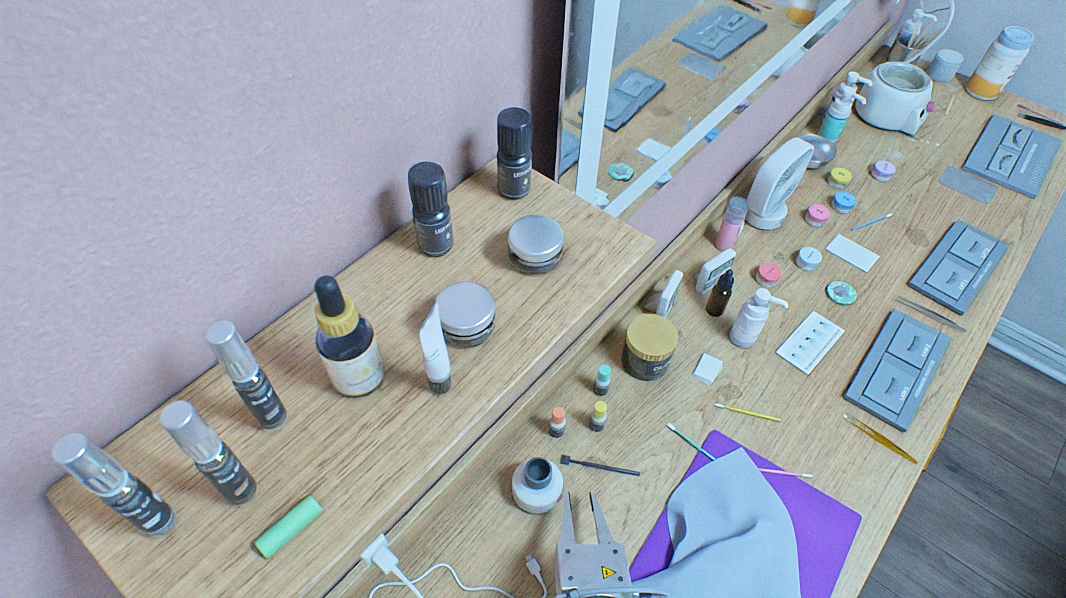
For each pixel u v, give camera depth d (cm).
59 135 29.1
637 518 91.3
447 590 85.2
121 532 36.9
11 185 28.6
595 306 47.7
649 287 113.8
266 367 43.5
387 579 85.9
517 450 97.1
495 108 53.4
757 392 103.7
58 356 34.8
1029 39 139.9
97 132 30.2
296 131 39.0
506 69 51.8
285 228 42.5
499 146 49.8
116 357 37.7
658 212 100.8
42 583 42.5
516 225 48.1
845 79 150.1
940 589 162.5
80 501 37.9
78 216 31.6
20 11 25.6
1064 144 141.9
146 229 34.8
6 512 37.5
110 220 33.0
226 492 35.9
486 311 43.4
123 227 33.7
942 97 151.4
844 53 142.4
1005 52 142.0
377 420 41.3
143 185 33.4
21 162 28.4
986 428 189.4
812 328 110.8
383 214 49.5
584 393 103.1
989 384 198.3
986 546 169.0
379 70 41.6
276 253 43.1
